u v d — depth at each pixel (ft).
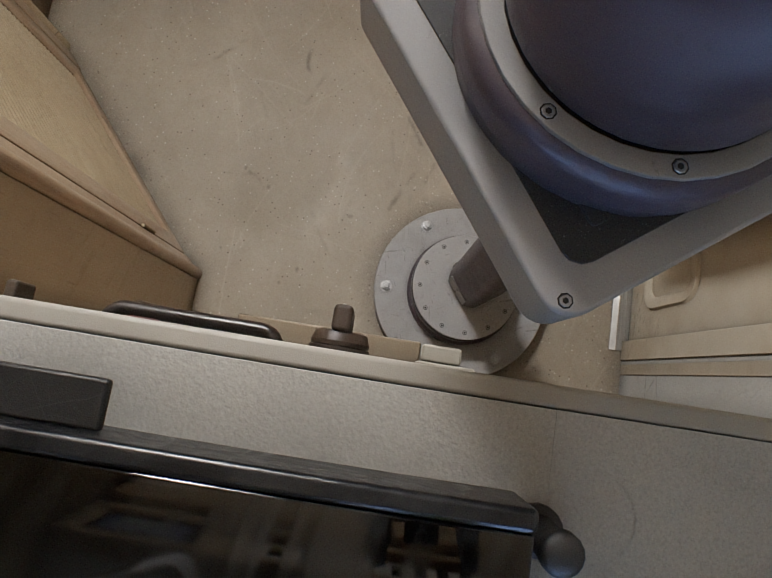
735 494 0.853
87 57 4.033
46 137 2.413
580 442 0.858
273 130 3.992
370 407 0.855
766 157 0.525
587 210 0.590
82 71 4.015
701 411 0.873
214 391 0.851
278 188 3.926
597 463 0.854
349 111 4.035
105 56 4.039
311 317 3.792
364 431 0.849
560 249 0.588
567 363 3.803
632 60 0.436
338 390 0.858
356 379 0.861
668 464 0.857
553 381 3.780
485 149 0.605
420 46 0.621
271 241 3.865
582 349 3.821
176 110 3.992
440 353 1.409
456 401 0.861
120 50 4.050
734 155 0.524
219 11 4.126
